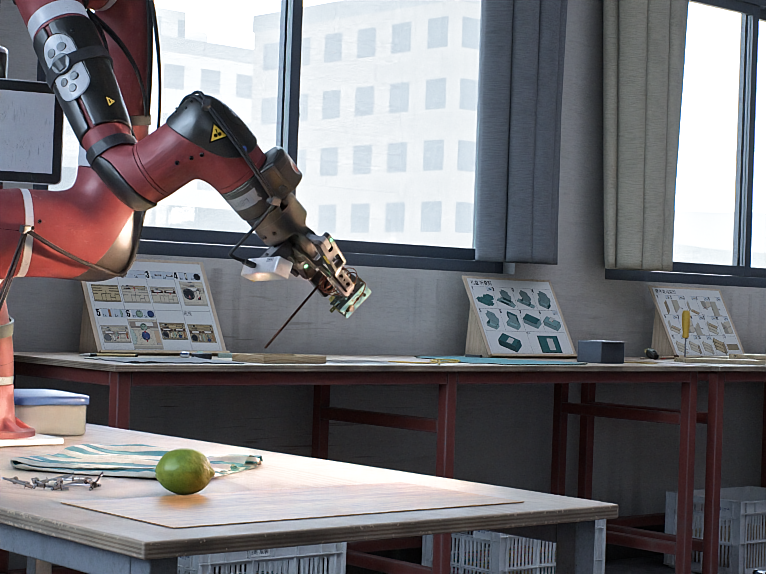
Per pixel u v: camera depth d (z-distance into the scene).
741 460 7.068
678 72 6.443
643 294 6.629
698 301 6.692
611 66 6.333
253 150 2.267
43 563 3.067
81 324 4.852
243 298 5.337
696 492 6.521
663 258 6.400
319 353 5.547
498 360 5.466
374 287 5.700
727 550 6.200
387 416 5.187
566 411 6.172
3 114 2.604
